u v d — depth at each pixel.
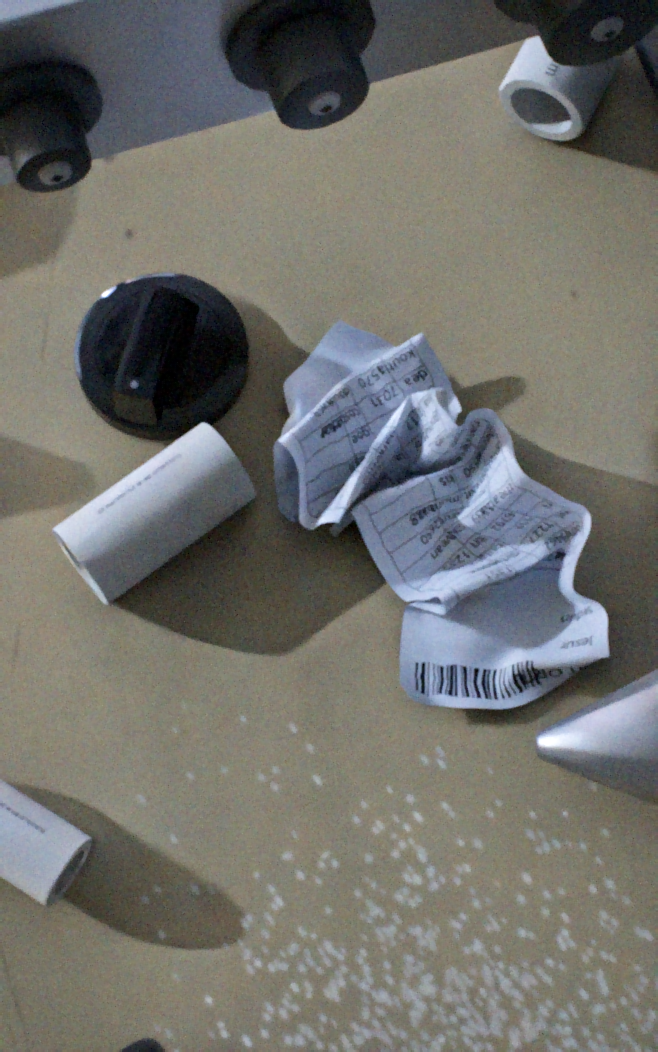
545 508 0.502
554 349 0.539
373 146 0.562
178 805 0.493
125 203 0.555
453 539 0.517
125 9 0.419
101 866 0.487
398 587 0.510
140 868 0.487
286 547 0.518
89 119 0.446
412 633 0.506
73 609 0.511
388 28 0.458
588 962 0.479
